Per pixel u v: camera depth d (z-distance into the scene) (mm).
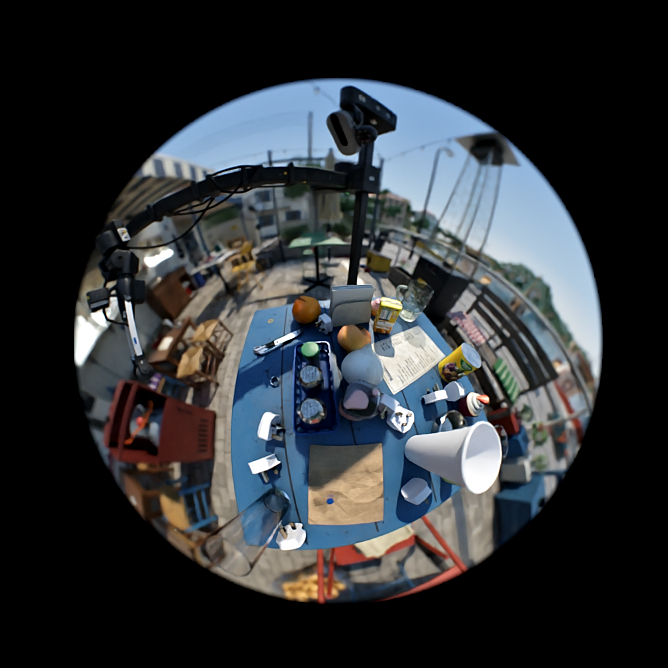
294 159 921
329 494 130
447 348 347
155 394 269
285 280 2087
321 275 2217
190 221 1830
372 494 127
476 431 91
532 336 340
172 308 1283
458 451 73
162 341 610
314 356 235
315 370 201
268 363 293
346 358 240
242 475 128
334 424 211
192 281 1768
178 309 1445
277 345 319
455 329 1274
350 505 115
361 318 375
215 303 1695
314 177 178
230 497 319
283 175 143
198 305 1698
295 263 2700
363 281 2127
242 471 133
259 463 124
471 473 62
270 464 134
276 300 1679
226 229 3727
